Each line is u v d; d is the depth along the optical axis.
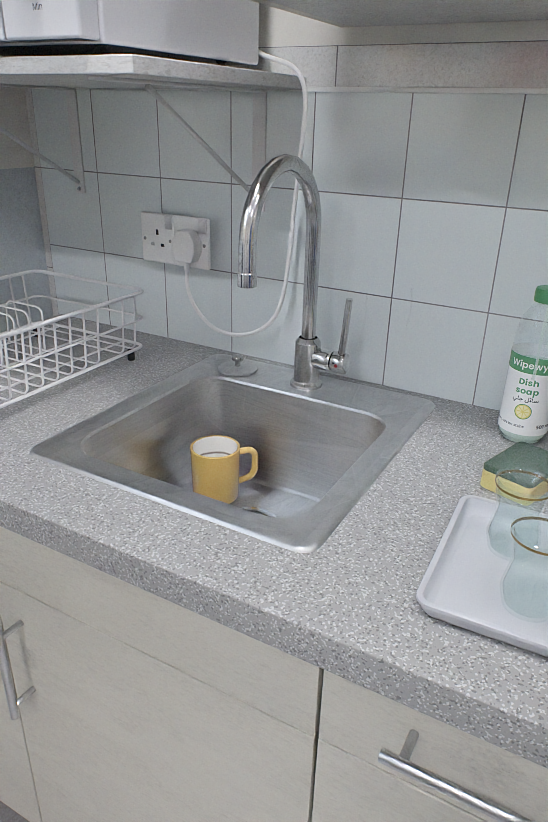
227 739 0.752
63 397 0.998
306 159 0.998
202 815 0.842
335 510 0.725
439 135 0.891
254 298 1.137
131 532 0.684
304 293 0.994
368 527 0.703
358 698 0.620
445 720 0.522
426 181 0.922
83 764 0.958
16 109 1.219
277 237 1.071
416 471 0.817
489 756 0.565
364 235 0.996
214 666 0.714
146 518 0.708
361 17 0.795
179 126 1.086
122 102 1.125
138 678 0.799
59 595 0.820
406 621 0.573
